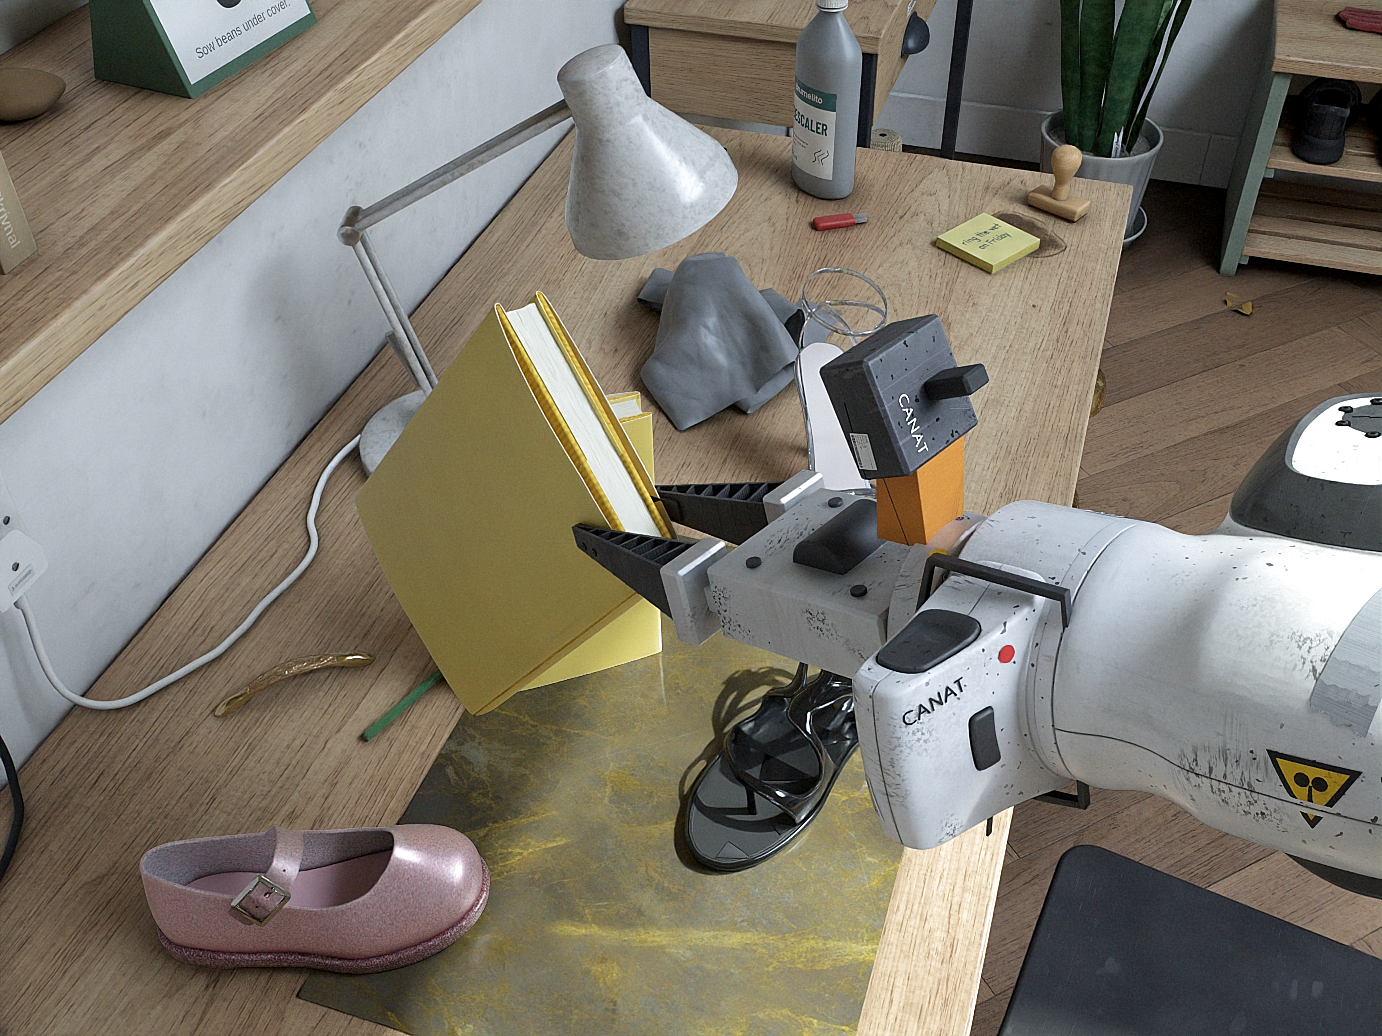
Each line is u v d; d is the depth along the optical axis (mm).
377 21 865
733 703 992
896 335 457
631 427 881
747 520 590
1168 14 2624
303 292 1213
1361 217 2816
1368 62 2442
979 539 455
